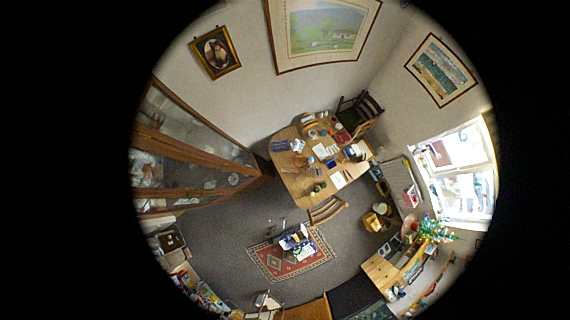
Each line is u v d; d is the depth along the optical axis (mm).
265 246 1386
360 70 807
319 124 1158
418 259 857
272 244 1411
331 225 1595
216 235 1290
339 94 1071
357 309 655
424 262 821
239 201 1519
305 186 989
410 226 1122
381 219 1690
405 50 510
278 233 1476
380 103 1164
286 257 1377
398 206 1708
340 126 1150
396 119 1079
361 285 1065
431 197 962
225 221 1393
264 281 1185
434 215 957
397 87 840
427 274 659
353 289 1054
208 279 912
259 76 468
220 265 1122
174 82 175
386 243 1554
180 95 240
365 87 1162
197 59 186
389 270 980
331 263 1419
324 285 1277
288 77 583
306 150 1071
